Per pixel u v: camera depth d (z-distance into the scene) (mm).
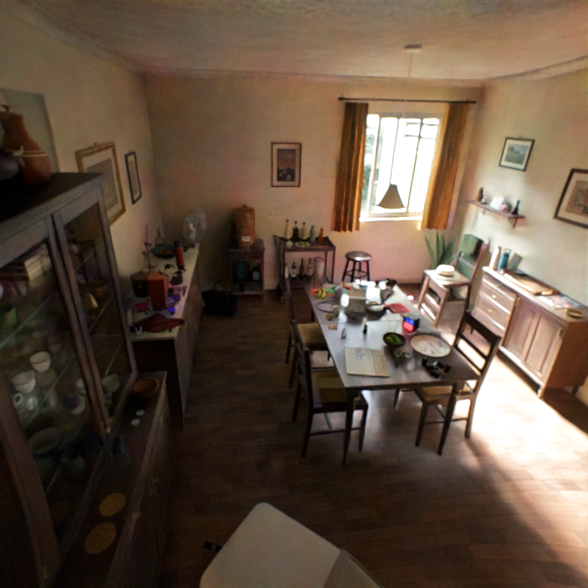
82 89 2425
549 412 3247
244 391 3365
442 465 2725
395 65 3189
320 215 4954
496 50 2464
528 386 3543
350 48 2359
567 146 3457
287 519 1600
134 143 3582
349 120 4385
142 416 1904
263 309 4746
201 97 4193
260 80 4202
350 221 4964
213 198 4672
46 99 1976
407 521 2348
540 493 2572
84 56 2512
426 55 2597
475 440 2942
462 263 4790
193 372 3591
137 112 3739
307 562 1446
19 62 1813
